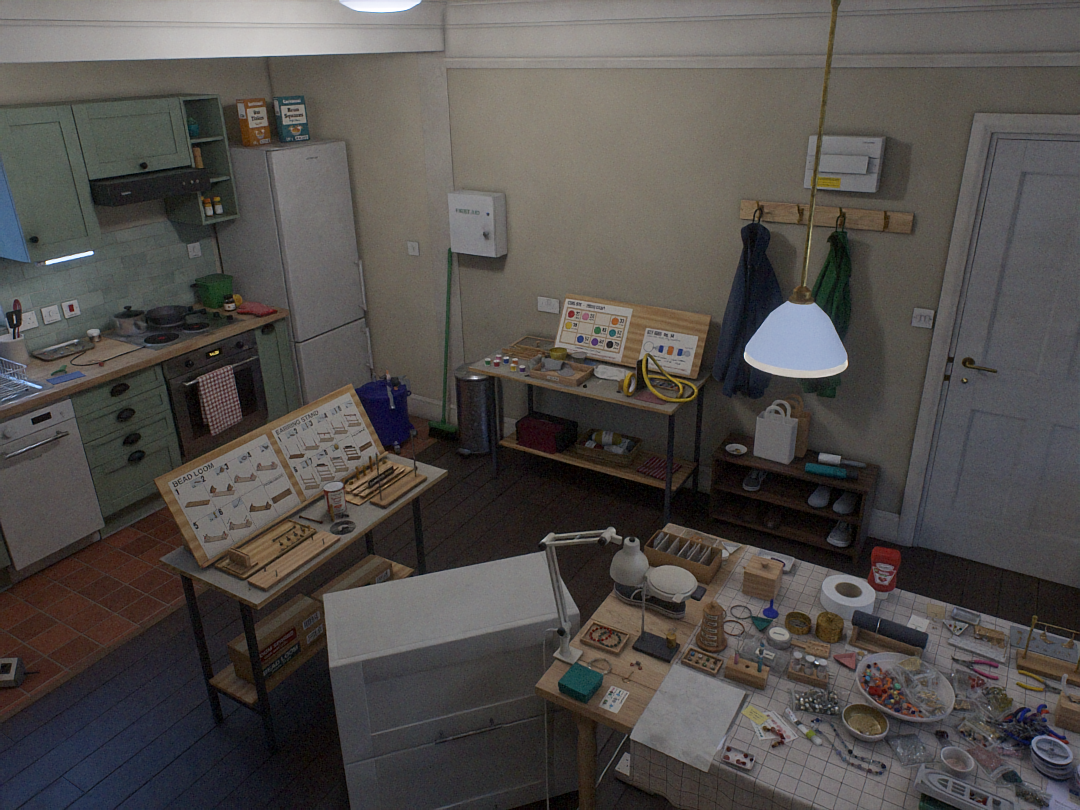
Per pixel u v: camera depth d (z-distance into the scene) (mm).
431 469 3379
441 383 5435
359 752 2462
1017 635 2401
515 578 2680
